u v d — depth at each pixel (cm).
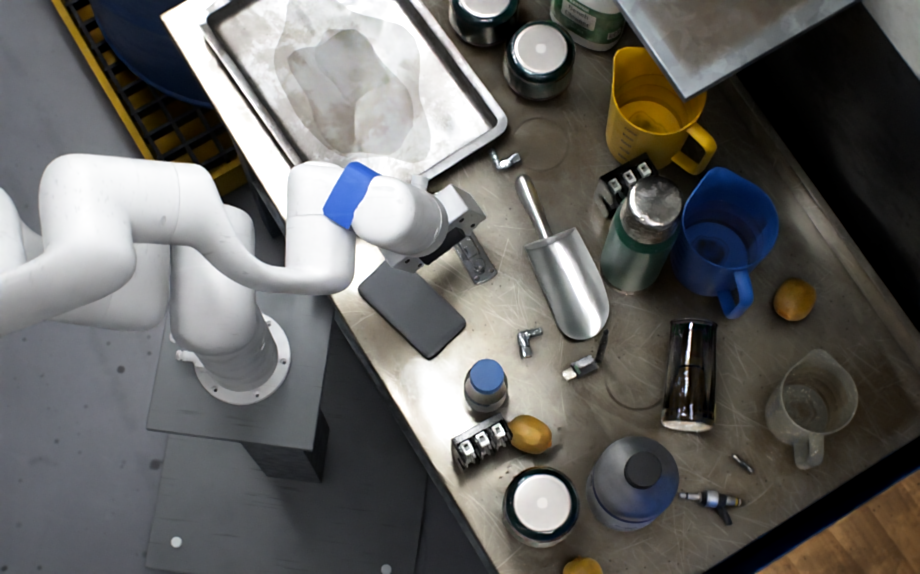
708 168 193.7
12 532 269.4
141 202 149.6
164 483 270.8
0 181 286.8
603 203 188.7
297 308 201.1
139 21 245.2
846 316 188.8
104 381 276.9
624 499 167.8
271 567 267.2
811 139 186.9
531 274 189.7
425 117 194.6
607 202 189.1
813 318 188.6
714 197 183.1
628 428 184.6
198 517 269.3
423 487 271.2
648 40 151.5
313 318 200.7
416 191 161.3
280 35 197.4
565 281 189.1
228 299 169.4
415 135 193.9
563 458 183.6
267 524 269.1
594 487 172.2
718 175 178.5
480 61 197.2
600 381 186.1
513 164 192.2
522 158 193.7
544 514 174.2
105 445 273.7
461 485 182.5
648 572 180.1
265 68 196.1
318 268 159.4
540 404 185.3
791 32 152.0
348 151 193.2
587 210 192.0
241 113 194.8
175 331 170.4
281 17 198.1
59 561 268.2
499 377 174.9
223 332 168.9
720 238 190.9
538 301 188.7
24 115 290.4
